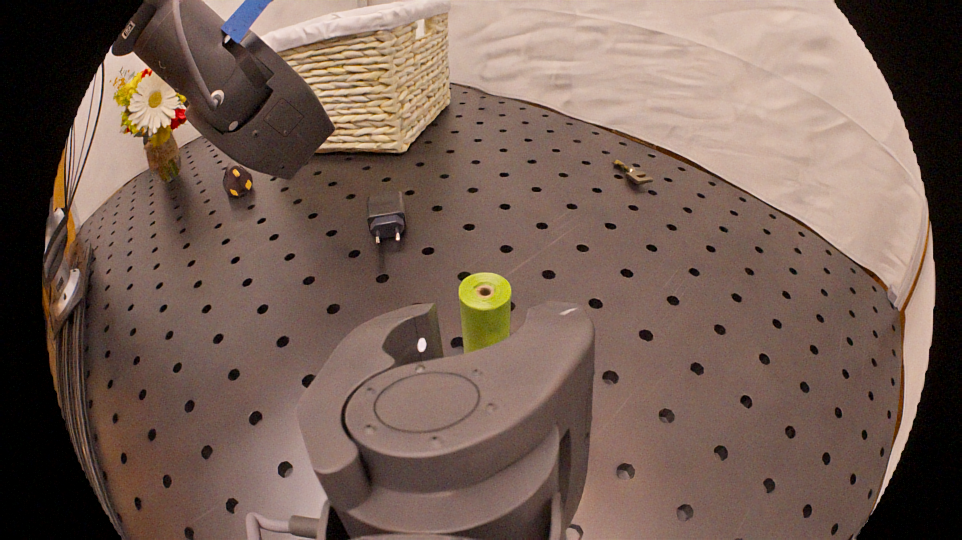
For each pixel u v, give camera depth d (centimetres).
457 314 32.1
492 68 69.8
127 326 30.1
